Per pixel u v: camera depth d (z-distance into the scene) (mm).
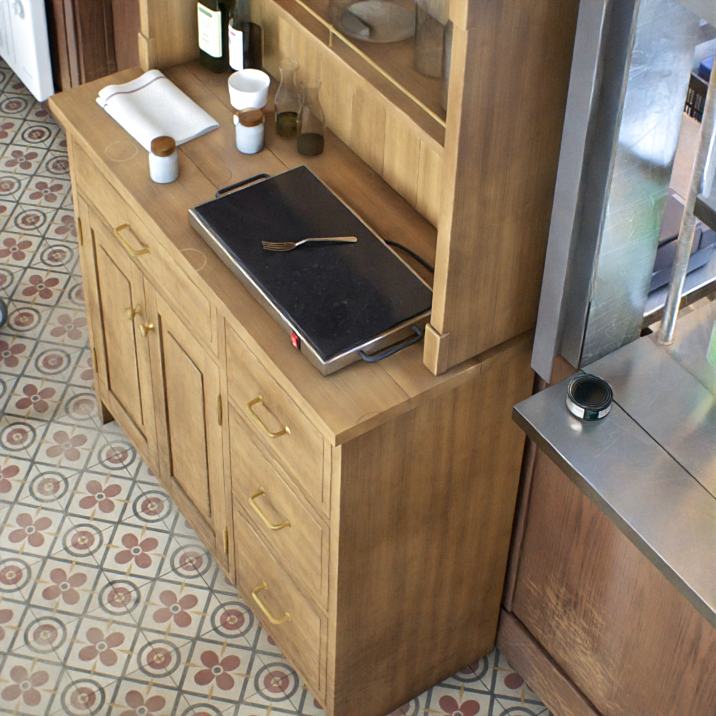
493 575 3102
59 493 3605
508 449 2845
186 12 3183
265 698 3197
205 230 2762
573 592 2960
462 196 2323
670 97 2350
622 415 2572
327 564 2755
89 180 3174
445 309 2465
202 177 2953
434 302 2481
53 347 3985
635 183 2428
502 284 2523
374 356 2538
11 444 3718
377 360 2537
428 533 2843
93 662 3246
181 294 2918
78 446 3722
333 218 2789
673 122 2395
